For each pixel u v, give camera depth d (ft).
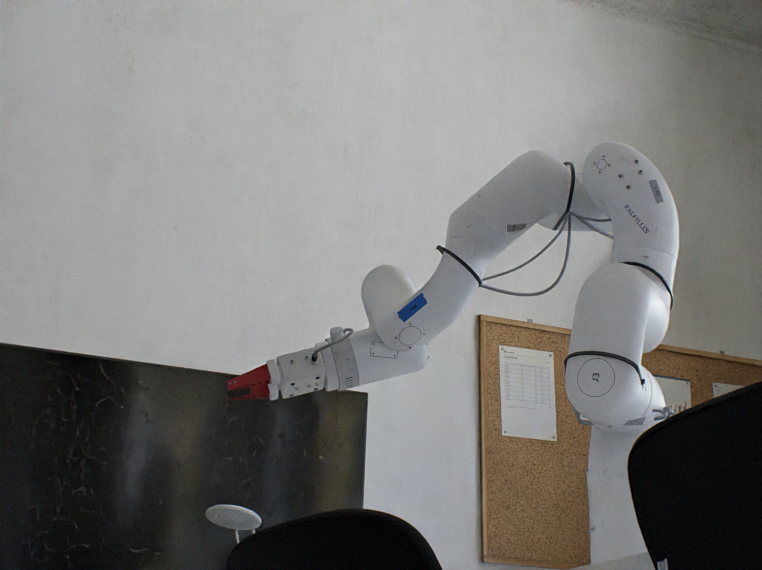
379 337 8.387
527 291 20.029
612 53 21.541
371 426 18.619
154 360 17.626
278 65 19.201
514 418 19.451
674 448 5.013
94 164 17.854
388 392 18.823
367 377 8.389
